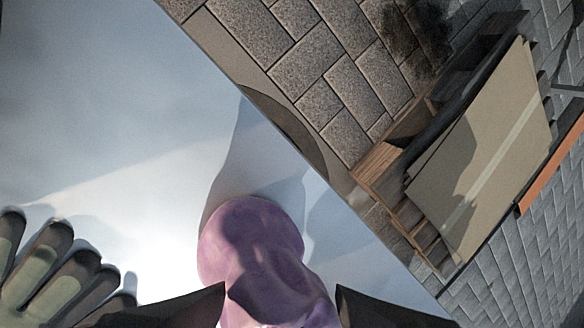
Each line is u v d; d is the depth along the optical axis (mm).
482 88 777
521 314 1941
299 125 801
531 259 1653
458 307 1457
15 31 150
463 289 1406
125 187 206
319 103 800
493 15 898
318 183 263
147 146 203
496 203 979
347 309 150
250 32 681
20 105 163
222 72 206
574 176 1547
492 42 867
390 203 810
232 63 691
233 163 230
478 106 792
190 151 216
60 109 174
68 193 192
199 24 636
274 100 755
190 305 118
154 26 180
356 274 317
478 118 807
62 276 197
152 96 194
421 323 102
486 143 854
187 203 227
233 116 219
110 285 218
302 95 782
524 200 1270
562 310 2403
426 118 918
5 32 148
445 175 825
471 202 915
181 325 109
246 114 222
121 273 225
